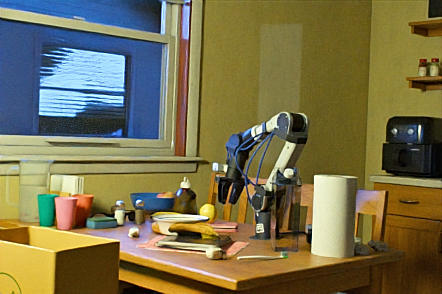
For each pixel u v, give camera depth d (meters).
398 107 3.947
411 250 3.332
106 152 2.873
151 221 2.561
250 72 3.379
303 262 1.850
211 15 3.184
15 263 1.529
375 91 4.062
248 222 3.399
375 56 4.069
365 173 4.095
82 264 1.524
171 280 1.844
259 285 1.649
